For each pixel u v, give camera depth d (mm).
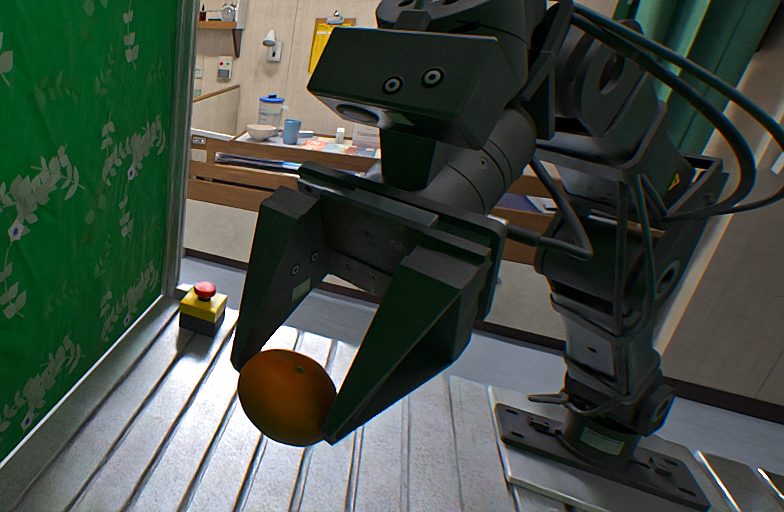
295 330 873
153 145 814
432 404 704
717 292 1732
